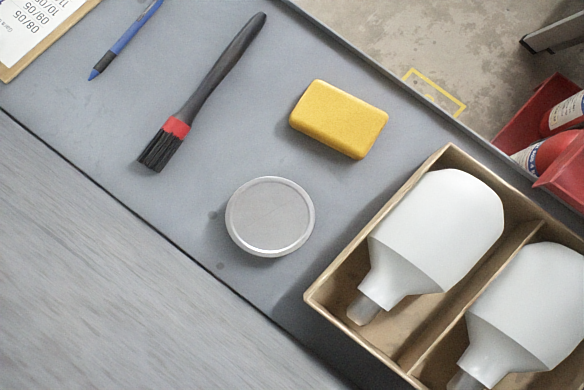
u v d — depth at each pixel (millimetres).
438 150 558
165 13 626
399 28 1585
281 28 622
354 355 577
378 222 520
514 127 1455
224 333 391
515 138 1451
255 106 611
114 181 602
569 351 496
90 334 226
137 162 604
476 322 513
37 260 262
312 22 619
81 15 622
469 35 1581
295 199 565
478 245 503
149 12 617
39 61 620
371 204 597
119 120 611
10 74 614
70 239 335
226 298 528
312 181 600
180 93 614
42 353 184
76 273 284
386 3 1595
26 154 485
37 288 231
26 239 278
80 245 338
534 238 588
